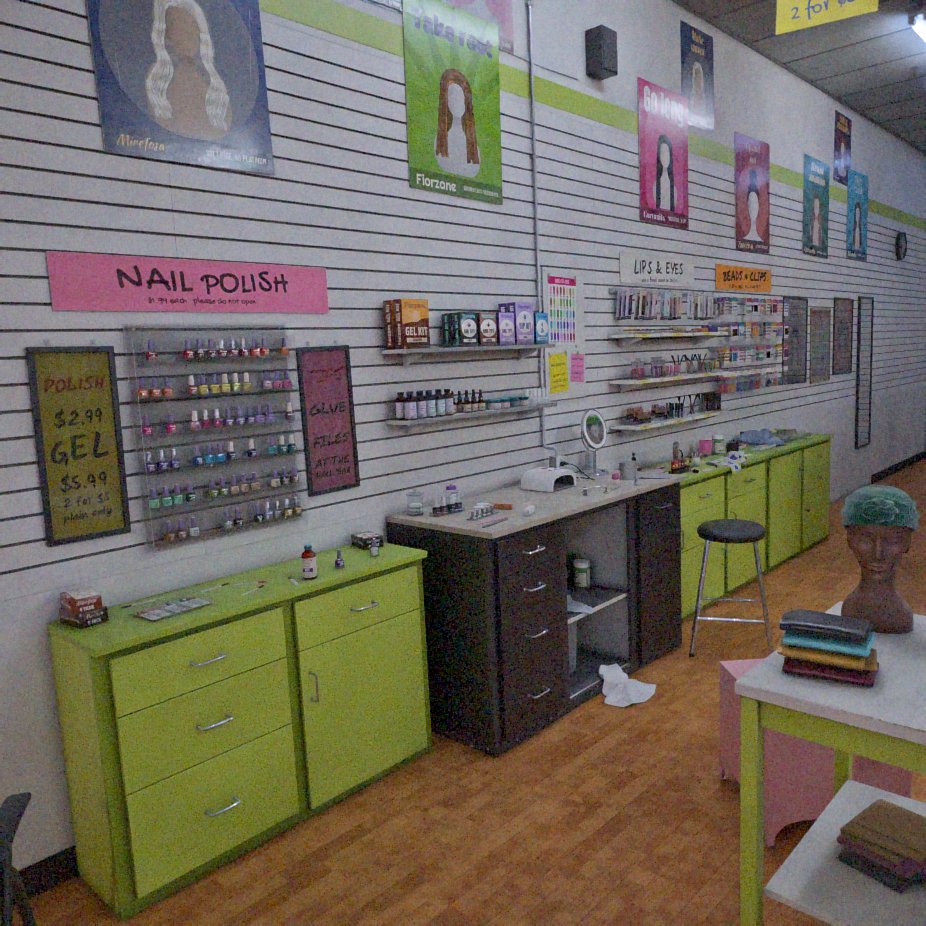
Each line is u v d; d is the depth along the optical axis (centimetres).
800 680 172.8
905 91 668.7
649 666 381.2
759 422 604.0
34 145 221.9
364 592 277.1
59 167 227.0
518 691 306.1
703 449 514.0
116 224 239.8
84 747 223.7
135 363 246.7
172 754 227.3
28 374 224.3
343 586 271.8
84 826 233.1
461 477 362.3
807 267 657.2
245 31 266.7
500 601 294.7
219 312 266.7
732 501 475.8
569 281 410.6
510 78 368.3
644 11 449.7
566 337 411.6
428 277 337.5
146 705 220.7
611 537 374.7
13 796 165.8
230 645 239.1
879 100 691.6
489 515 317.9
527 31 375.5
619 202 442.7
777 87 590.8
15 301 220.7
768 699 168.8
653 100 461.4
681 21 480.5
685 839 246.2
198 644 231.3
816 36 538.8
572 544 391.3
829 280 697.5
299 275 288.7
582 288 419.7
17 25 217.1
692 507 437.8
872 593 200.0
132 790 219.2
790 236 626.5
